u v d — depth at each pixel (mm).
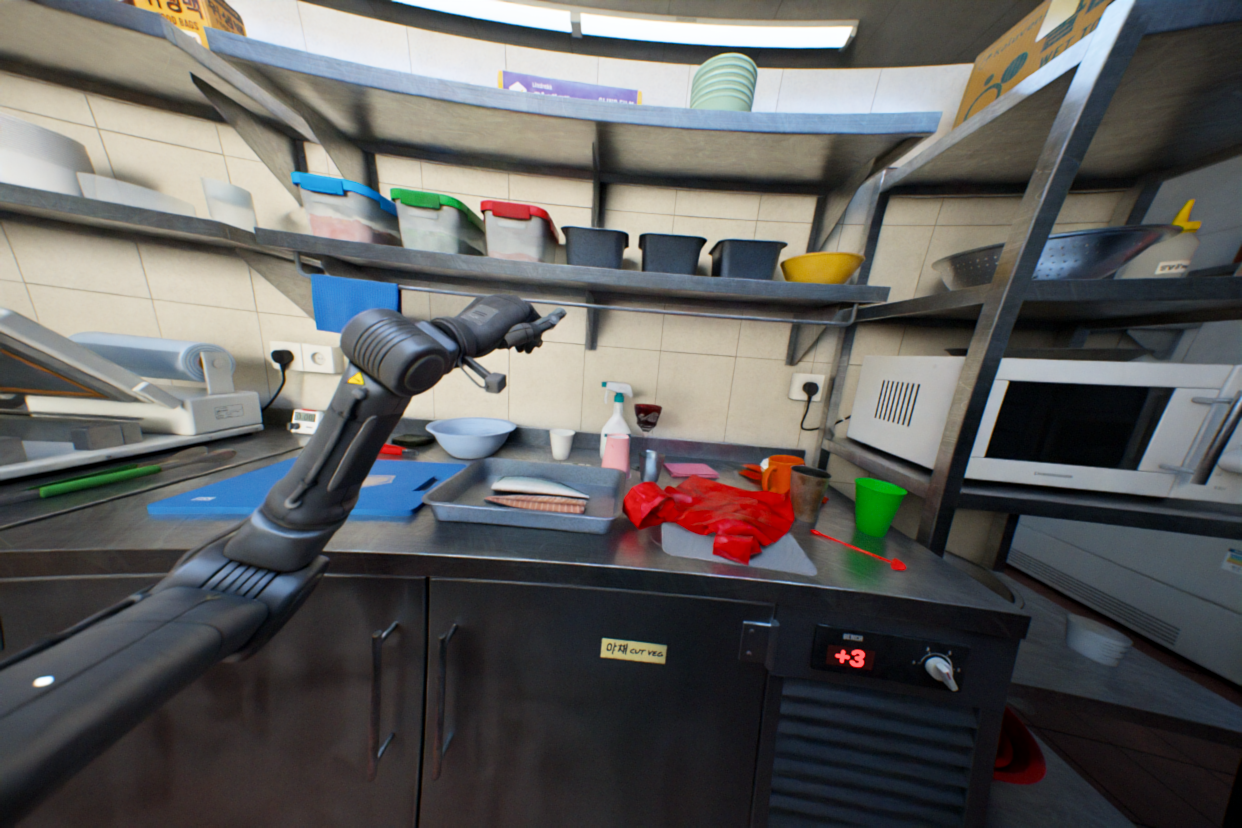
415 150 1029
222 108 893
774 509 816
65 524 619
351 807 651
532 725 624
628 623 586
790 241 1069
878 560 655
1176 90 748
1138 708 812
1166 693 862
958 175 976
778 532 697
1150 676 898
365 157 1035
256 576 402
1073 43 747
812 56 1766
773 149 869
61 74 1028
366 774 641
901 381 937
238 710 617
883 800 640
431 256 827
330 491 407
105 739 264
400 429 1174
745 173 980
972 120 782
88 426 831
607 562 570
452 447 951
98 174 1076
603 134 855
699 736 623
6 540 582
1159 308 874
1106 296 666
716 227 1064
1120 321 1019
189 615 334
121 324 1147
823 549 672
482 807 653
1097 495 802
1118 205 1046
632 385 1157
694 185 1033
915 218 1057
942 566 661
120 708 267
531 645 596
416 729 626
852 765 635
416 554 561
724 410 1169
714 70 813
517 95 767
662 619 583
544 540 619
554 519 640
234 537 396
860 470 1201
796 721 622
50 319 1149
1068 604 2073
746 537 594
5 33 926
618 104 766
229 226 842
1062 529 2116
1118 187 1029
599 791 645
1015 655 580
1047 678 837
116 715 265
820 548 674
